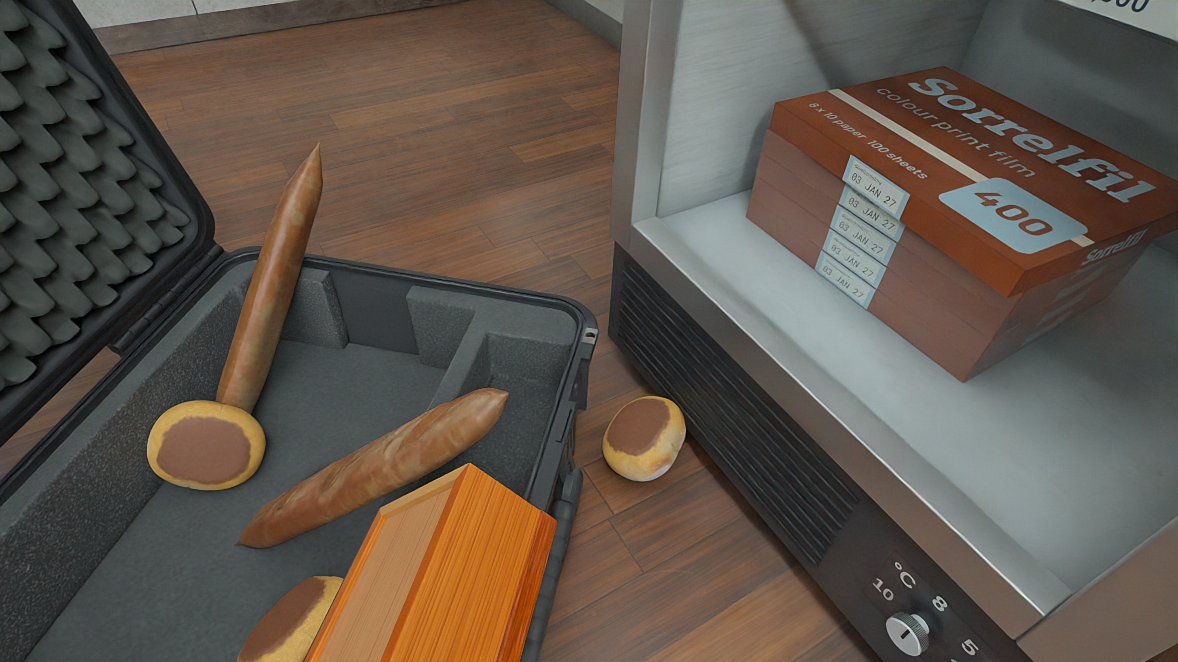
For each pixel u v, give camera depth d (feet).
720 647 1.945
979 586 1.393
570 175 3.776
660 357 2.328
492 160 3.862
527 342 2.183
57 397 2.511
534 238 3.337
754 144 2.264
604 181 3.744
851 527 1.732
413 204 3.512
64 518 1.786
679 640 1.955
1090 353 1.853
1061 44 2.285
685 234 2.186
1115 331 1.923
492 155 3.903
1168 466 1.585
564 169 3.820
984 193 1.647
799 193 2.010
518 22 5.433
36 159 1.850
